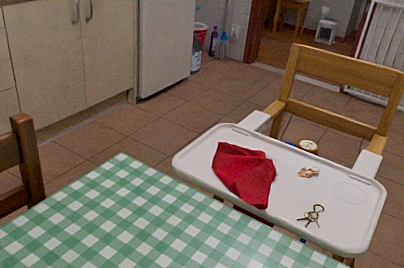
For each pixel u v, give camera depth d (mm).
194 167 912
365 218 816
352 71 1154
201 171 901
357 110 3020
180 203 797
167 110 2711
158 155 2232
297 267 684
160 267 655
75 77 2155
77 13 1956
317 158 977
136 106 2717
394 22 2851
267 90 3179
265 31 4685
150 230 725
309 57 1209
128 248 683
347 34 4668
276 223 777
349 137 2637
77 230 707
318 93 3229
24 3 1737
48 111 2077
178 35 2785
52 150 2172
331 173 946
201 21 3763
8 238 676
